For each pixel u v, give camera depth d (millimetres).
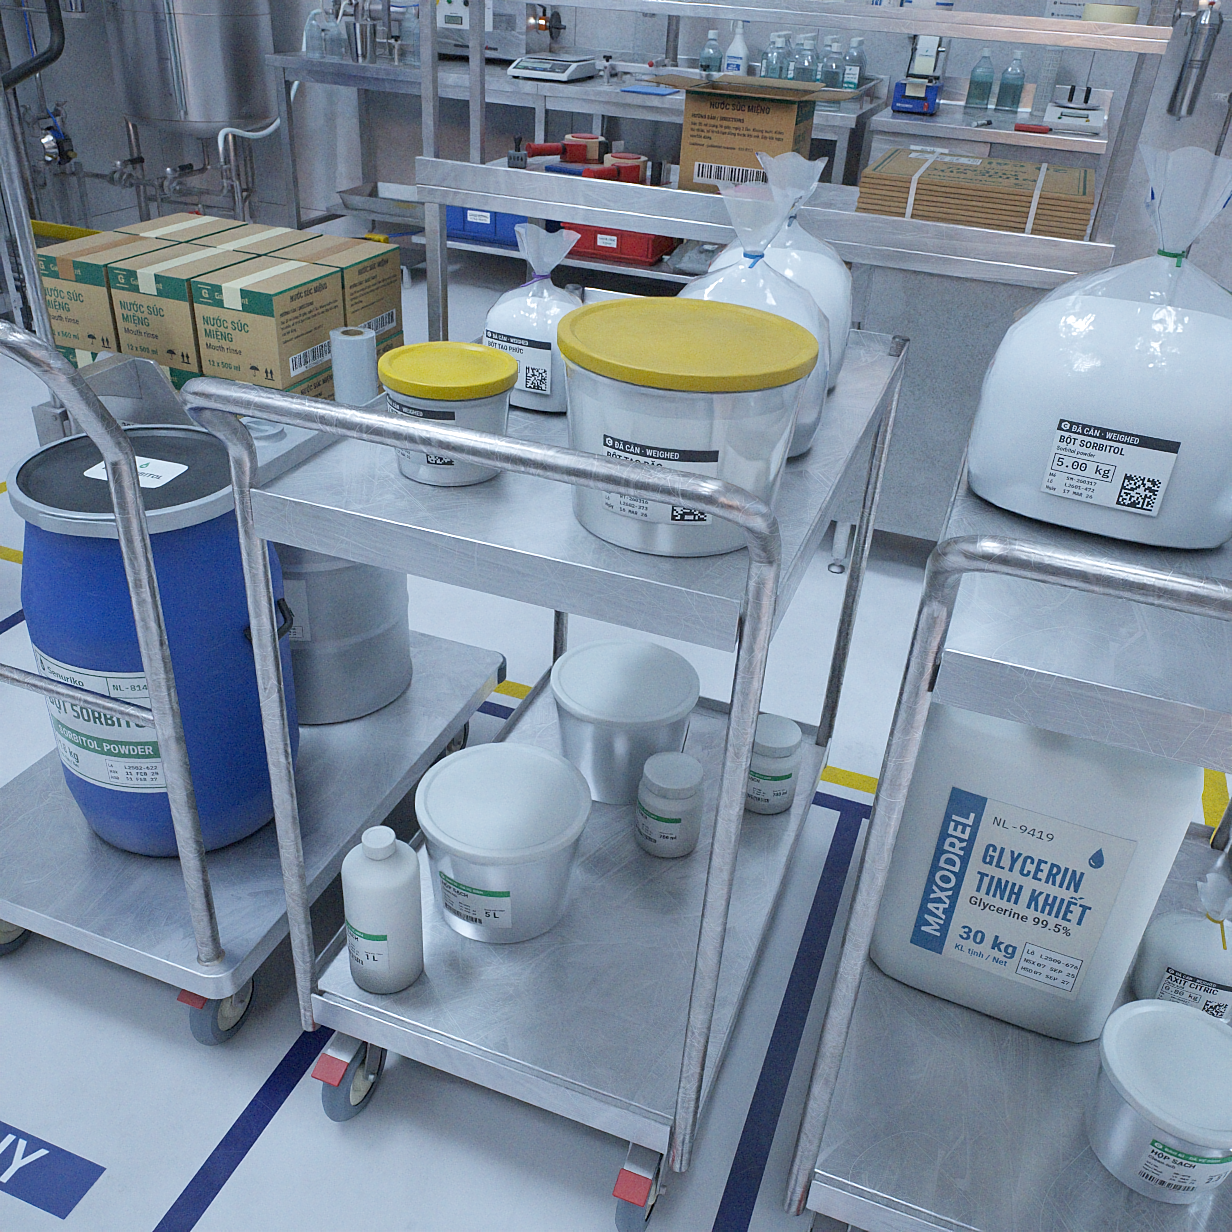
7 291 3852
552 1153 1413
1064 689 804
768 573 846
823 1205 1172
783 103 2627
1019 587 954
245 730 1478
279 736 1136
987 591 945
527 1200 1359
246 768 1505
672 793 1533
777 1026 1600
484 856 1332
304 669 1763
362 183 5322
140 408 2664
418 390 1002
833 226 2375
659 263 4526
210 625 1373
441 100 5110
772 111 2644
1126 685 831
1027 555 698
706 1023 1110
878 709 2297
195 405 882
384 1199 1350
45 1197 1328
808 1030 1598
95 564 1306
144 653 1152
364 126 5184
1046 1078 1308
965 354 2421
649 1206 1331
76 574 1313
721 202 2433
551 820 1396
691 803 1550
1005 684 819
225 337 2615
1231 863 1637
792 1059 1554
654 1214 1353
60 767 1692
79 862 1525
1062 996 1317
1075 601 938
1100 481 998
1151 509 991
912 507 2625
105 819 1495
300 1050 1521
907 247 2342
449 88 4347
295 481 1055
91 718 1398
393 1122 1438
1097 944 1267
